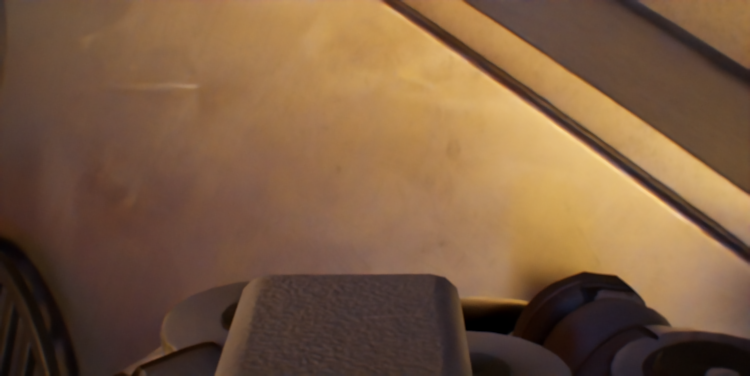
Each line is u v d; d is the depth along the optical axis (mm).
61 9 441
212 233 370
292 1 344
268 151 351
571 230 273
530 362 102
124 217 407
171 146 387
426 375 51
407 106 311
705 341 129
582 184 271
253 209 356
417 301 60
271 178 350
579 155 272
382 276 64
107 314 415
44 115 449
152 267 395
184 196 381
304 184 339
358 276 64
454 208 299
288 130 345
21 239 463
